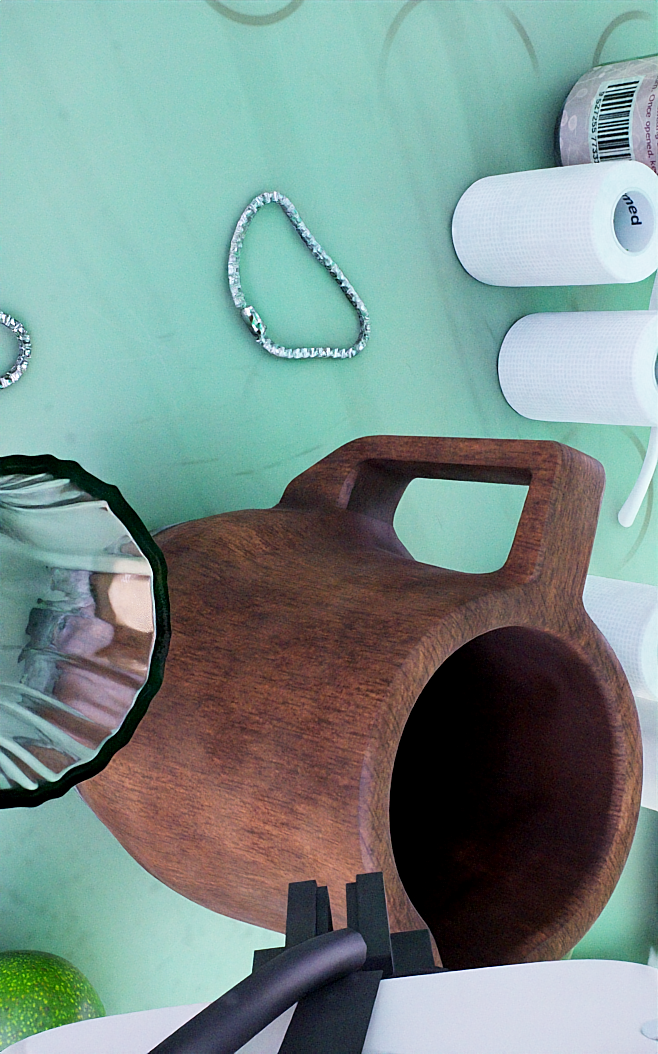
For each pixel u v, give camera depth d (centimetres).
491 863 46.2
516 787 47.4
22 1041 20.7
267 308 55.8
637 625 59.0
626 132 59.6
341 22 56.5
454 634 39.6
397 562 44.4
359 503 48.7
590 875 43.5
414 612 40.3
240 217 54.7
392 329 59.4
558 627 42.1
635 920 71.8
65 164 50.3
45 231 50.1
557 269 57.4
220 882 43.9
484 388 62.7
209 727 42.5
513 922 43.1
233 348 55.0
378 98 57.9
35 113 49.5
